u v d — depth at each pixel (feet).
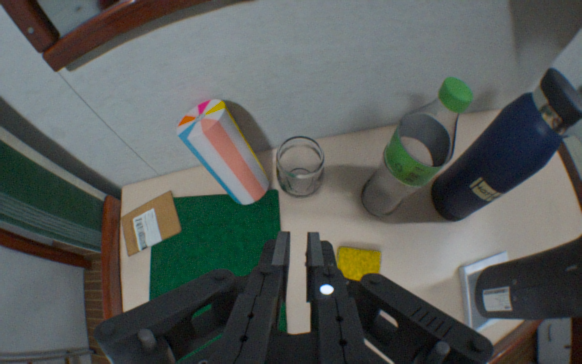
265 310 0.213
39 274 2.957
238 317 0.204
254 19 0.657
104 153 1.096
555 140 0.347
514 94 1.099
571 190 0.840
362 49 0.812
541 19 0.442
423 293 0.926
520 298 0.486
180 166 1.371
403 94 1.087
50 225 1.033
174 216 1.254
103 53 0.620
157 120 0.992
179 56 0.730
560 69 0.730
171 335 0.223
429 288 0.929
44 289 2.956
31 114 0.702
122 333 0.185
